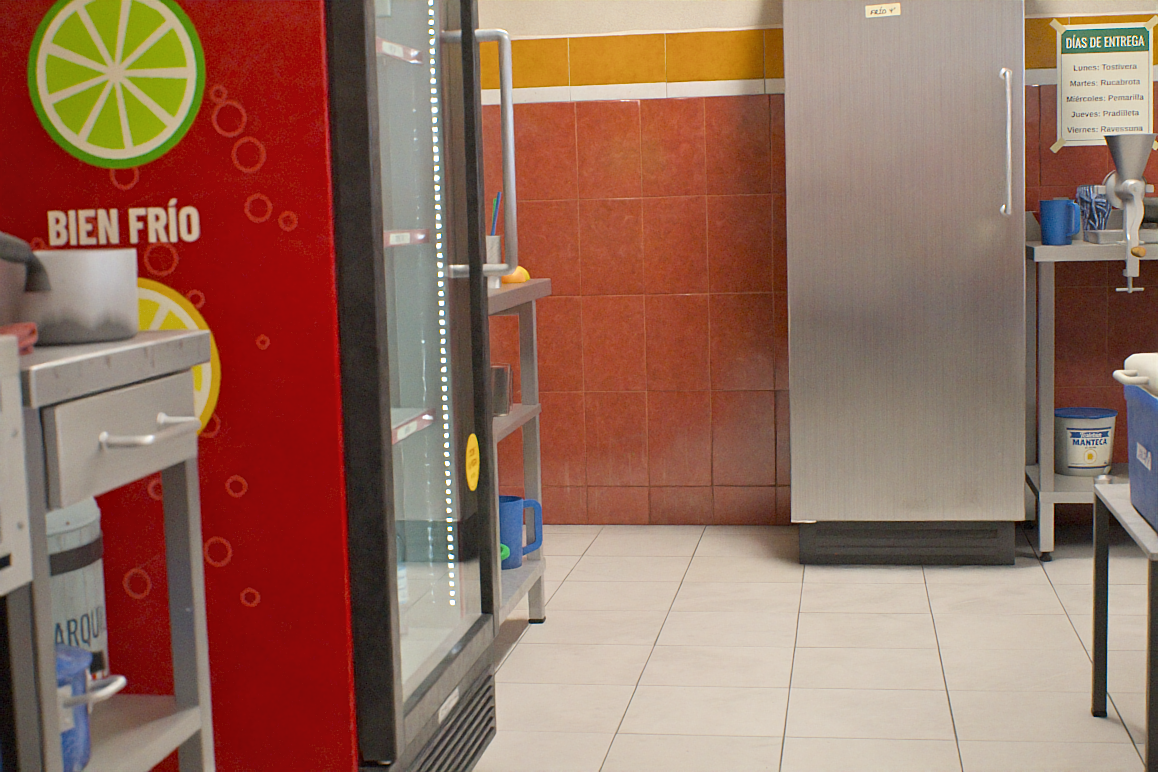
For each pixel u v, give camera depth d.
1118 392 5.065
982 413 4.491
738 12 5.126
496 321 5.351
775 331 5.211
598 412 5.331
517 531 4.009
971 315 4.466
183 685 1.912
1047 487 4.612
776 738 3.193
